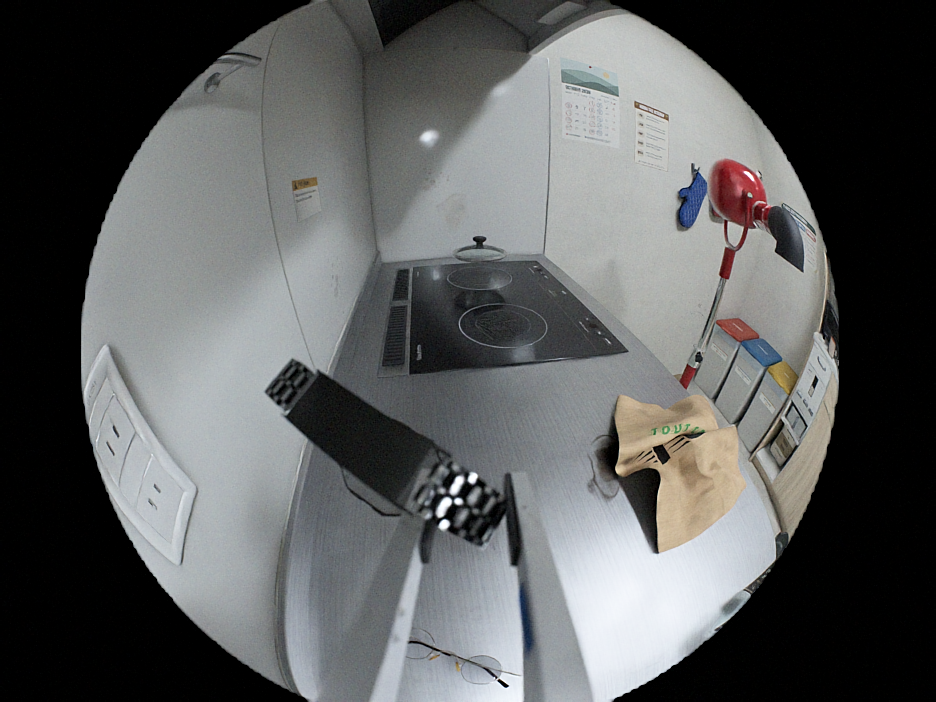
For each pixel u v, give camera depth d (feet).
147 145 0.175
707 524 0.806
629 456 1.100
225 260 0.673
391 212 3.248
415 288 2.824
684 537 0.826
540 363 1.836
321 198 1.502
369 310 2.505
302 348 1.239
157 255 0.383
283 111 0.859
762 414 3.502
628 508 1.006
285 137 0.944
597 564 0.836
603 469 1.179
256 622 0.426
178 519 0.340
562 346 1.958
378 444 0.227
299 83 0.915
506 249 3.685
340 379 1.636
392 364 1.827
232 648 0.204
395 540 0.195
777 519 2.217
